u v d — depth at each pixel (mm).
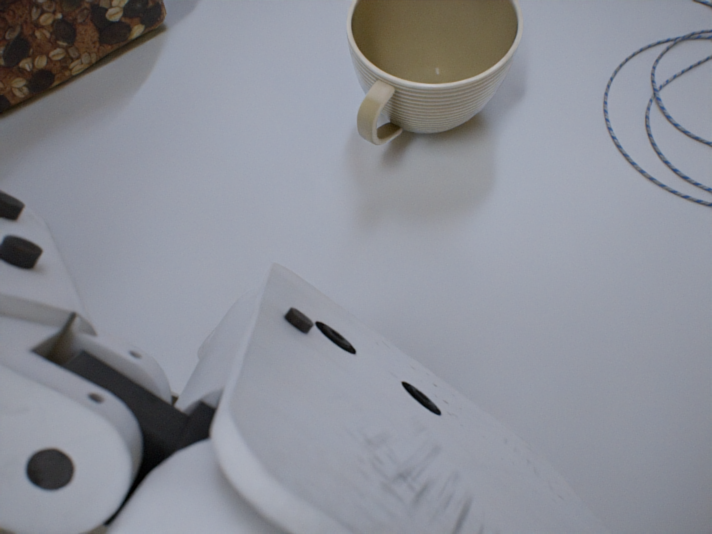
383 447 56
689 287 339
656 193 367
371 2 364
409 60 409
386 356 101
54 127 420
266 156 398
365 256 360
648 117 390
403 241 363
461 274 351
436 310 342
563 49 424
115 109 424
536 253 354
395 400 76
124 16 423
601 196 369
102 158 405
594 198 368
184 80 433
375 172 387
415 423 73
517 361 326
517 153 387
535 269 349
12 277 53
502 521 61
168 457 51
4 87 406
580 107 400
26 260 56
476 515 57
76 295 59
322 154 396
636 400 313
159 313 351
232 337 80
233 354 72
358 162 391
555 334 331
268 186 387
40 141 415
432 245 361
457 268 353
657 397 313
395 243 363
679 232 355
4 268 54
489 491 68
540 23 437
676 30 425
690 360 320
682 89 402
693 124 388
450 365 327
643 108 397
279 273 102
